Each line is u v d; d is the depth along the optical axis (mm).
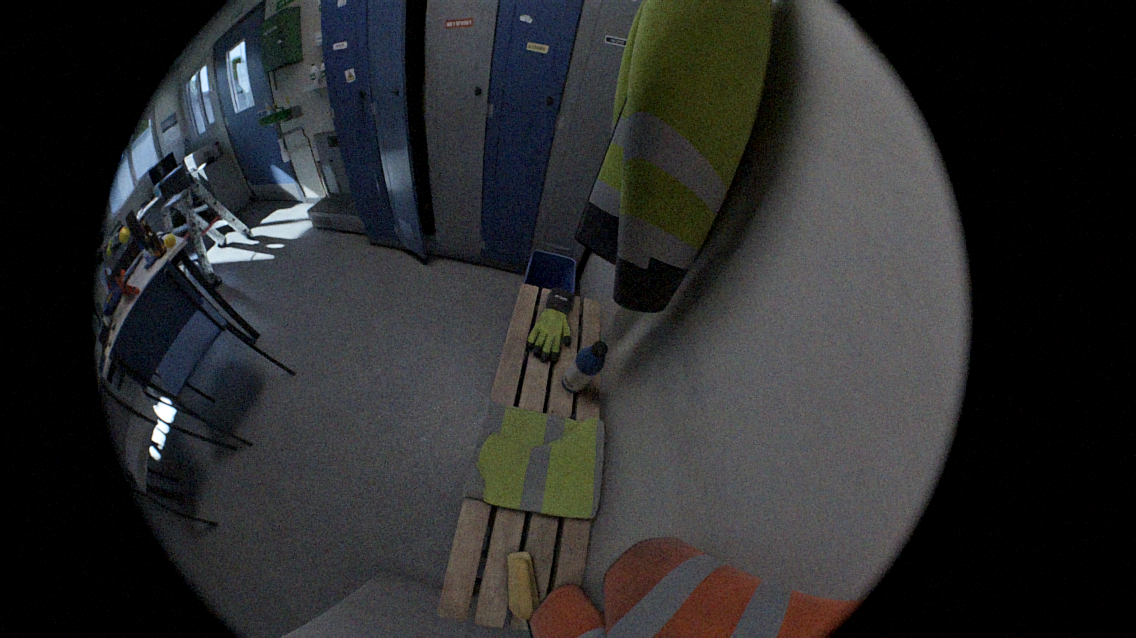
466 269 1514
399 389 983
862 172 85
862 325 100
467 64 653
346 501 646
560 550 400
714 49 113
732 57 116
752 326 237
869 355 89
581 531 430
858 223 102
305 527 523
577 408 626
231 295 1029
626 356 605
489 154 960
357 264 1397
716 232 333
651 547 187
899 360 59
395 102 709
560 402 629
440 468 819
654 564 156
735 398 238
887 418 59
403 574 533
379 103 751
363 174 1077
